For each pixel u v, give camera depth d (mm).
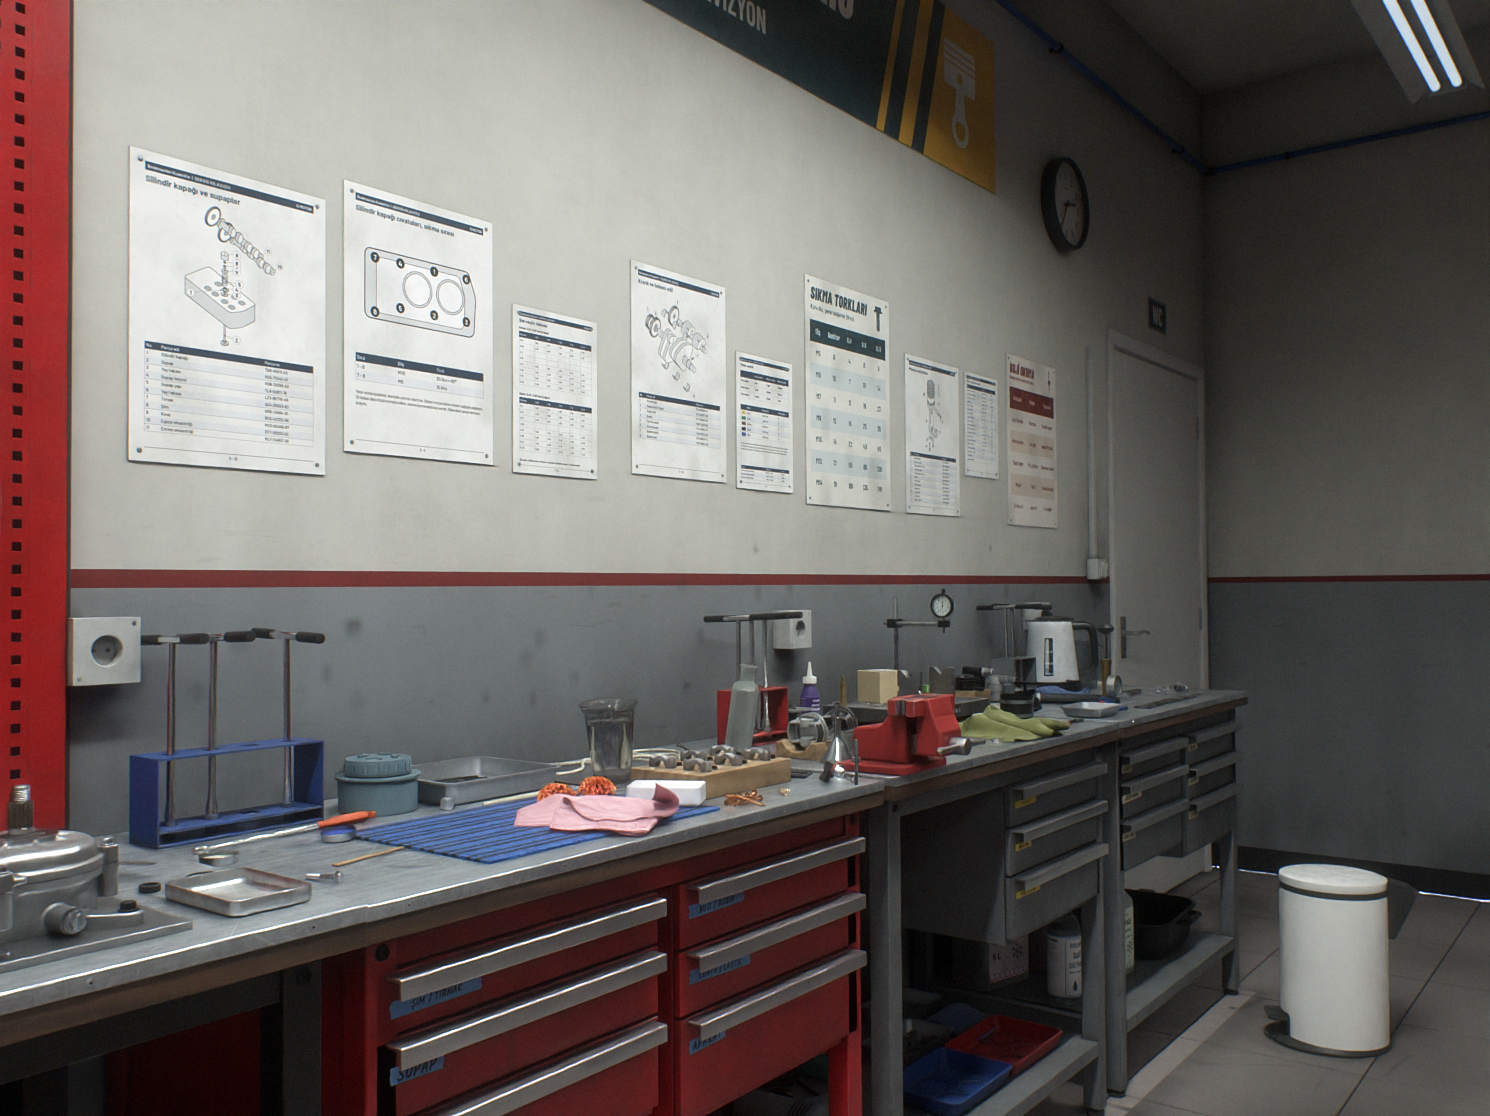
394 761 1747
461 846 1501
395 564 1983
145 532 1664
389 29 1995
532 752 2207
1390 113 4887
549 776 1943
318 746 1702
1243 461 5208
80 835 1101
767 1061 1802
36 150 1531
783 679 2816
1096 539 4252
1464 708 4703
